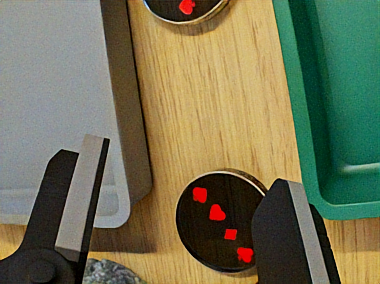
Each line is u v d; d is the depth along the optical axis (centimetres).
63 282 6.8
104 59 25.5
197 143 29.7
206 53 28.3
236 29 27.1
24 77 35.6
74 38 32.5
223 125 28.7
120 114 27.6
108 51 25.6
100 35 25.3
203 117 29.2
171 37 29.2
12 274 6.5
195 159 30.0
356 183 23.5
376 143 24.2
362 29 23.4
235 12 26.9
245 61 27.2
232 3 26.9
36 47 34.4
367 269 25.9
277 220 10.8
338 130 25.1
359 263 26.1
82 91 33.0
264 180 28.1
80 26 32.1
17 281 6.5
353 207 20.5
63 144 34.8
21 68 35.6
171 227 31.9
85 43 32.1
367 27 23.2
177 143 30.4
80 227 7.9
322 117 24.2
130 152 28.4
